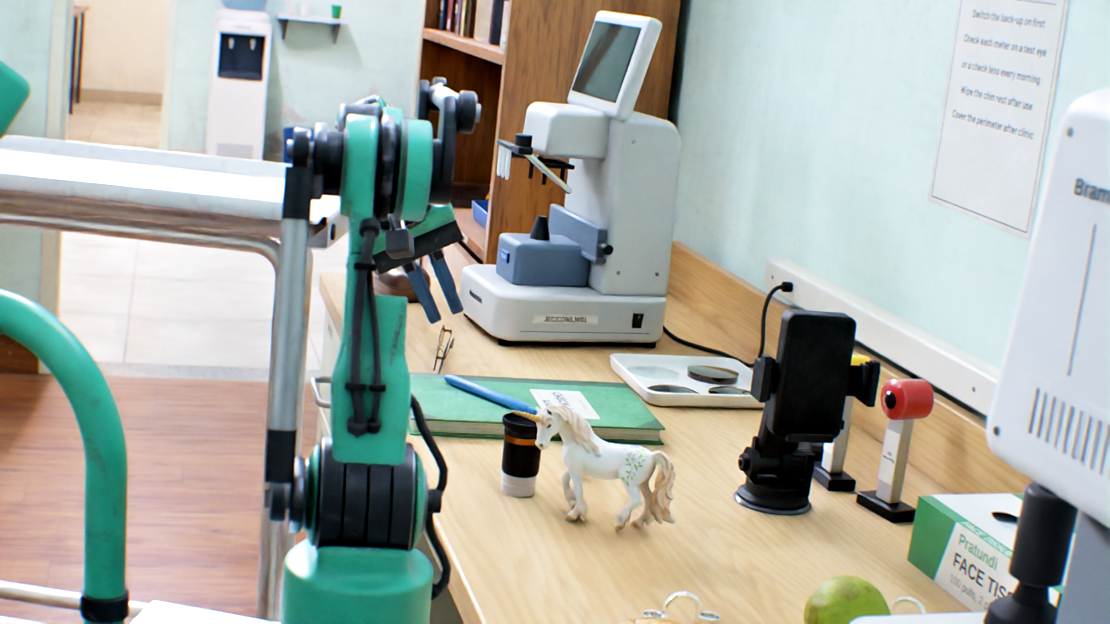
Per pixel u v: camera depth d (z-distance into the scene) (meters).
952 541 1.186
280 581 2.058
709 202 2.240
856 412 1.659
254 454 3.619
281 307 0.823
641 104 2.366
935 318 1.571
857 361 1.412
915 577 1.214
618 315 1.882
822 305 1.767
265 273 5.715
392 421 0.856
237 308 5.098
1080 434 0.678
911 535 1.248
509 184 2.341
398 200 0.863
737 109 2.146
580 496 1.259
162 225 1.848
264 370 4.369
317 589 0.847
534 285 1.891
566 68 2.320
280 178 2.050
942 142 1.569
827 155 1.848
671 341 1.974
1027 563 0.851
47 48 3.875
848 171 1.789
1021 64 1.423
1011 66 1.440
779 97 2.000
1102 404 0.663
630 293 1.893
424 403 1.502
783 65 1.991
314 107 8.489
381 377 0.856
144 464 3.453
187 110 8.303
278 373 0.822
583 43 2.318
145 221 1.853
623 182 1.850
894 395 1.336
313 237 1.819
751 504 1.346
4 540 2.907
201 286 5.372
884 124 1.702
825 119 1.857
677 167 1.875
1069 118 0.700
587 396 1.595
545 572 1.147
